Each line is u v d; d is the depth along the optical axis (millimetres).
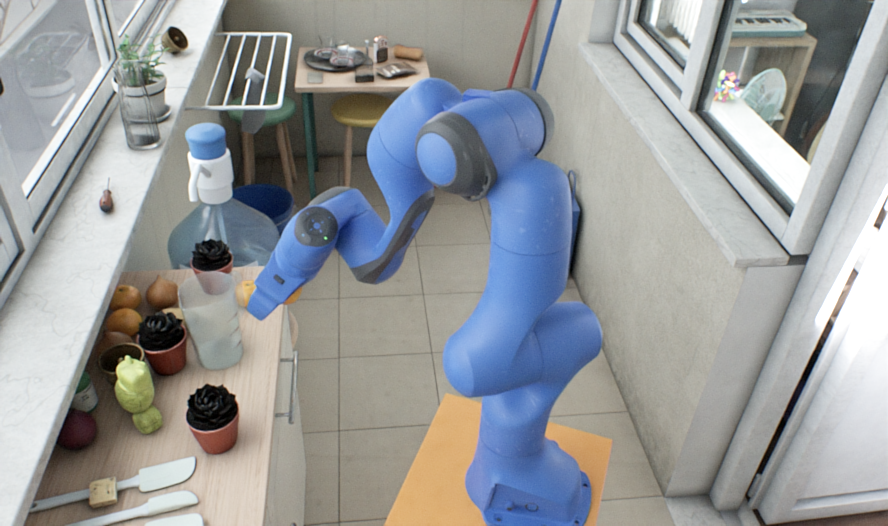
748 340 1802
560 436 1392
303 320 2738
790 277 1689
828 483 2056
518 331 1008
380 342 2661
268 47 3376
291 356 1819
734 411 1966
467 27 3436
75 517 1150
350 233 1239
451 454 1346
